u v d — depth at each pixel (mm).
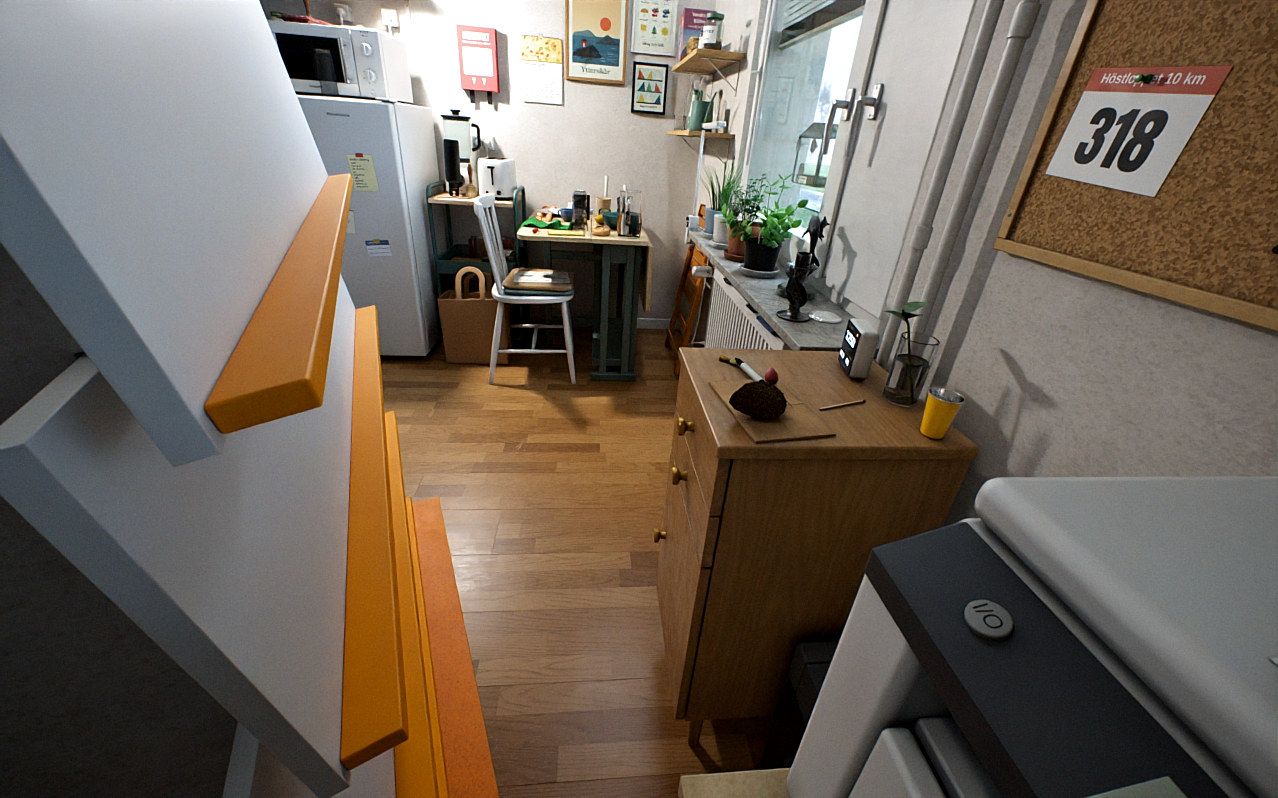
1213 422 480
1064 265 616
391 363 2556
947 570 226
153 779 384
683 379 928
